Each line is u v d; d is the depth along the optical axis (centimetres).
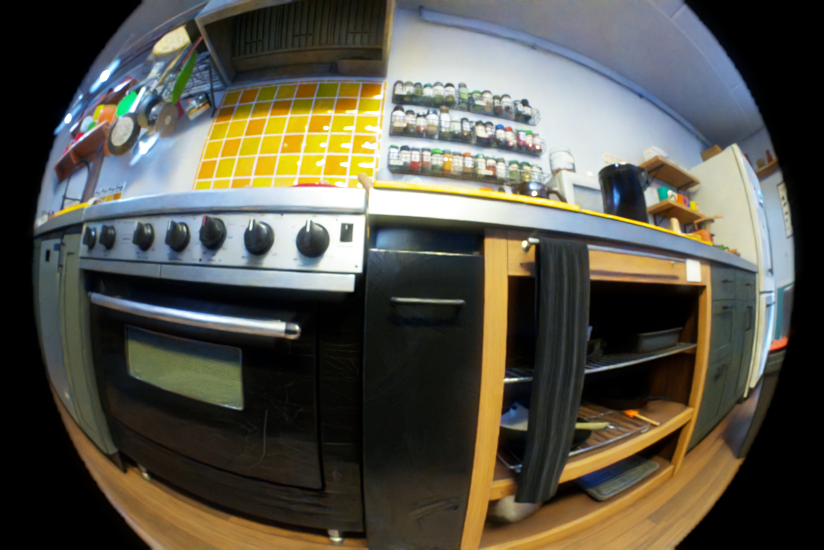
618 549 34.2
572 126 146.4
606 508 55.1
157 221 48.2
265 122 123.0
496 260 57.4
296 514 51.7
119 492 25.5
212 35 84.5
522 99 137.8
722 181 114.5
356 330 58.9
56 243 39.3
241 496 50.2
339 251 52.7
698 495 31.7
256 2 70.2
